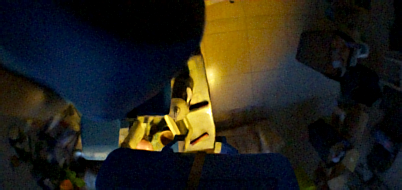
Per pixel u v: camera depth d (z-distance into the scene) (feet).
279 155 0.538
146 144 2.656
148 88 0.220
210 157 0.534
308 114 5.463
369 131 5.943
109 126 0.657
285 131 5.772
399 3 2.562
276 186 0.419
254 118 5.523
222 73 4.900
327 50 3.001
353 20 3.684
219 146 0.671
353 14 3.714
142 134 2.636
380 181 5.464
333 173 5.723
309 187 5.314
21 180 2.586
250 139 4.840
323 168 6.163
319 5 3.805
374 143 6.156
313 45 3.588
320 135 4.821
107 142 0.639
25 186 2.658
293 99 5.216
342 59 2.994
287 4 3.925
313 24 4.104
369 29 3.825
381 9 3.287
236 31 4.372
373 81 3.796
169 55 0.164
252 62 4.737
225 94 5.179
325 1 3.709
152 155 0.527
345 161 5.664
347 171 7.237
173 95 1.804
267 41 4.452
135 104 0.293
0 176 1.877
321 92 5.078
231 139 4.973
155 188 0.414
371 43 4.056
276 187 0.416
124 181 0.422
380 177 5.896
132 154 0.521
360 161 6.965
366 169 6.307
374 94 3.817
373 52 4.201
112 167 0.446
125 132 2.793
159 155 0.530
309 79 4.892
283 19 4.135
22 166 2.786
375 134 5.545
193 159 0.522
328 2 3.680
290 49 4.512
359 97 4.522
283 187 0.405
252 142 4.683
